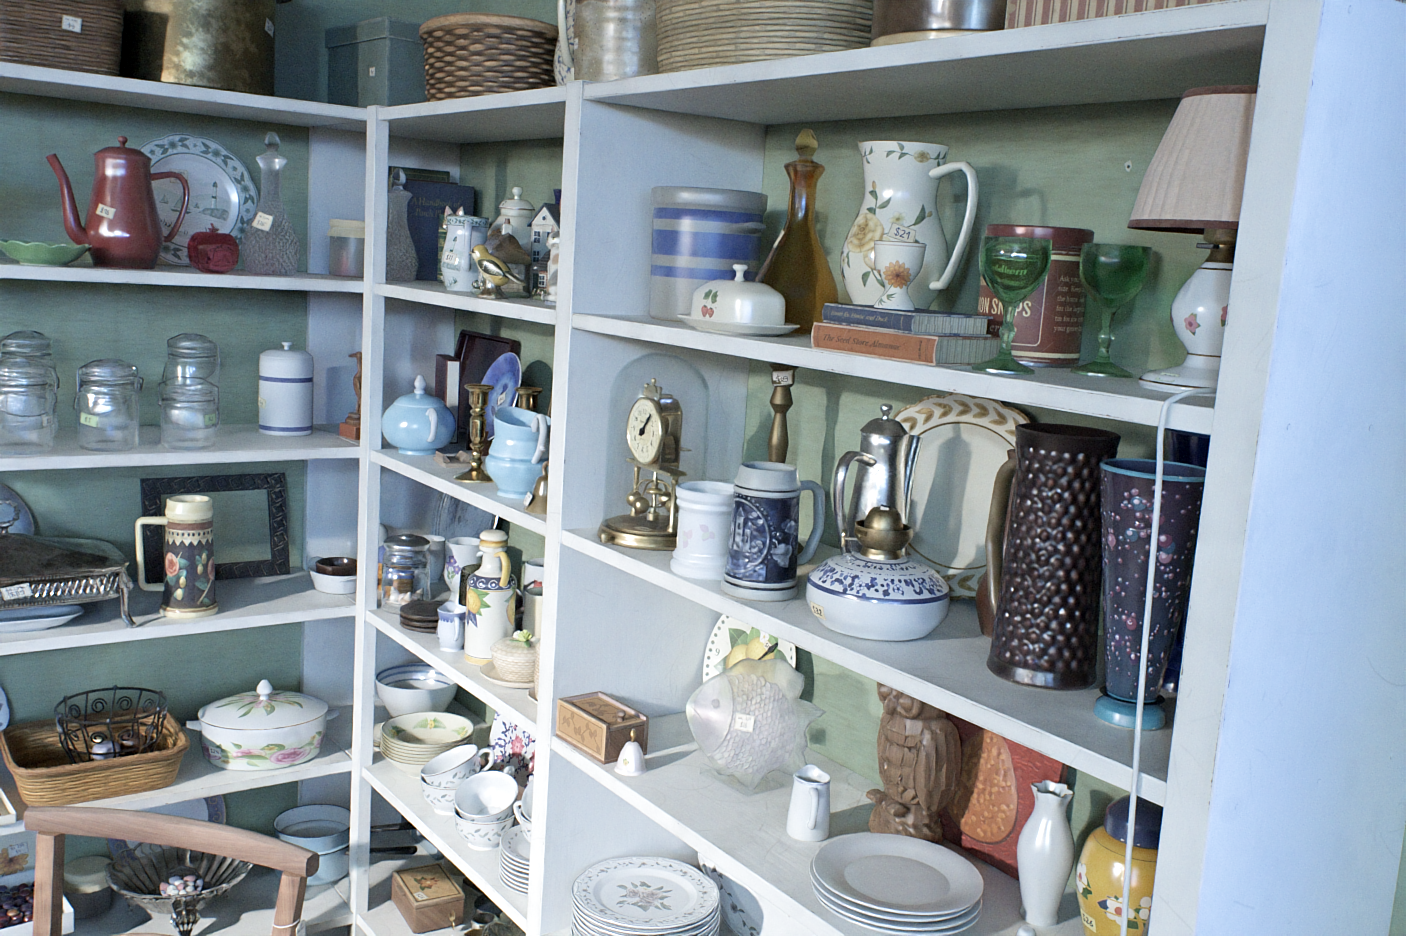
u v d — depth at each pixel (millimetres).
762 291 1427
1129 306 1332
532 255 2066
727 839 1480
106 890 2320
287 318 2440
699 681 1888
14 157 2146
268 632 2521
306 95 2393
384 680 2583
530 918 1821
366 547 2258
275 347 2436
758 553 1412
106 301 2259
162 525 2375
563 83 1939
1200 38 964
